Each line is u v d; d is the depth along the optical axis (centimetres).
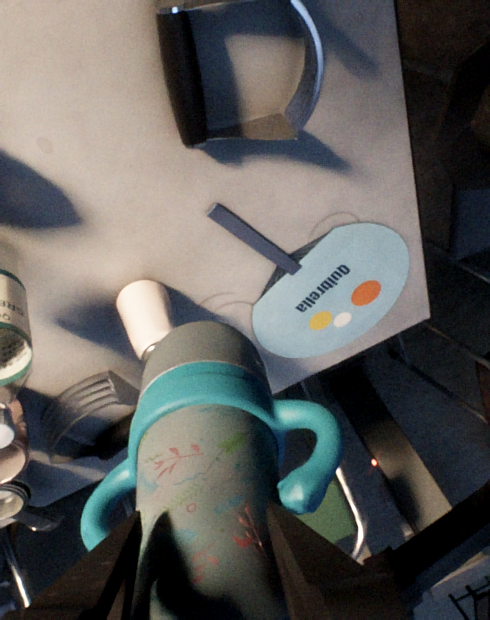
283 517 20.0
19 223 54.7
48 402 71.1
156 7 44.9
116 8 45.7
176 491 22.6
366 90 57.8
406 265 76.4
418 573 36.2
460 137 64.4
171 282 65.4
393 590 14.7
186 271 65.1
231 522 21.2
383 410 193.9
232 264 66.6
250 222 63.6
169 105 52.2
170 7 44.6
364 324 81.5
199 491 22.3
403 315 83.4
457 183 68.8
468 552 38.5
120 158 53.9
